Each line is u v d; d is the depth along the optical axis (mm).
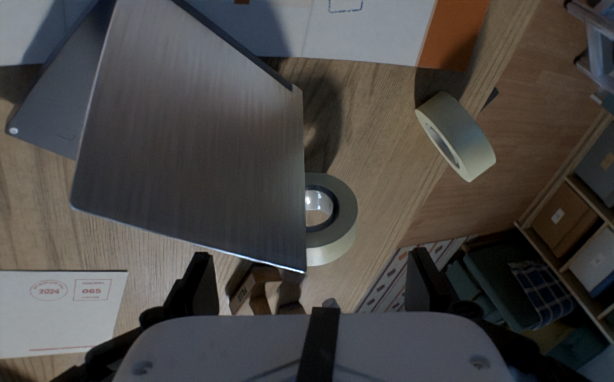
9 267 218
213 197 134
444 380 90
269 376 93
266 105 173
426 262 165
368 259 380
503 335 131
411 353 99
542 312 2044
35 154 179
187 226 122
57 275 237
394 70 233
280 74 206
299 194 178
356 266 381
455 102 230
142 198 111
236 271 310
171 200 119
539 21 1333
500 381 90
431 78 249
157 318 139
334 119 242
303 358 95
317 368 91
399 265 2214
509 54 261
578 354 2294
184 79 135
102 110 106
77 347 299
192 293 150
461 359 97
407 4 191
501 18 236
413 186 325
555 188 2244
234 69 160
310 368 91
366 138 264
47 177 190
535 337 2364
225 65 156
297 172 181
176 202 121
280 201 165
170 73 130
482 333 107
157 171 118
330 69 216
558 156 2131
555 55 1503
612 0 1200
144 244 251
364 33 193
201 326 111
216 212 134
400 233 370
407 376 92
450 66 222
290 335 107
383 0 185
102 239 234
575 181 2175
